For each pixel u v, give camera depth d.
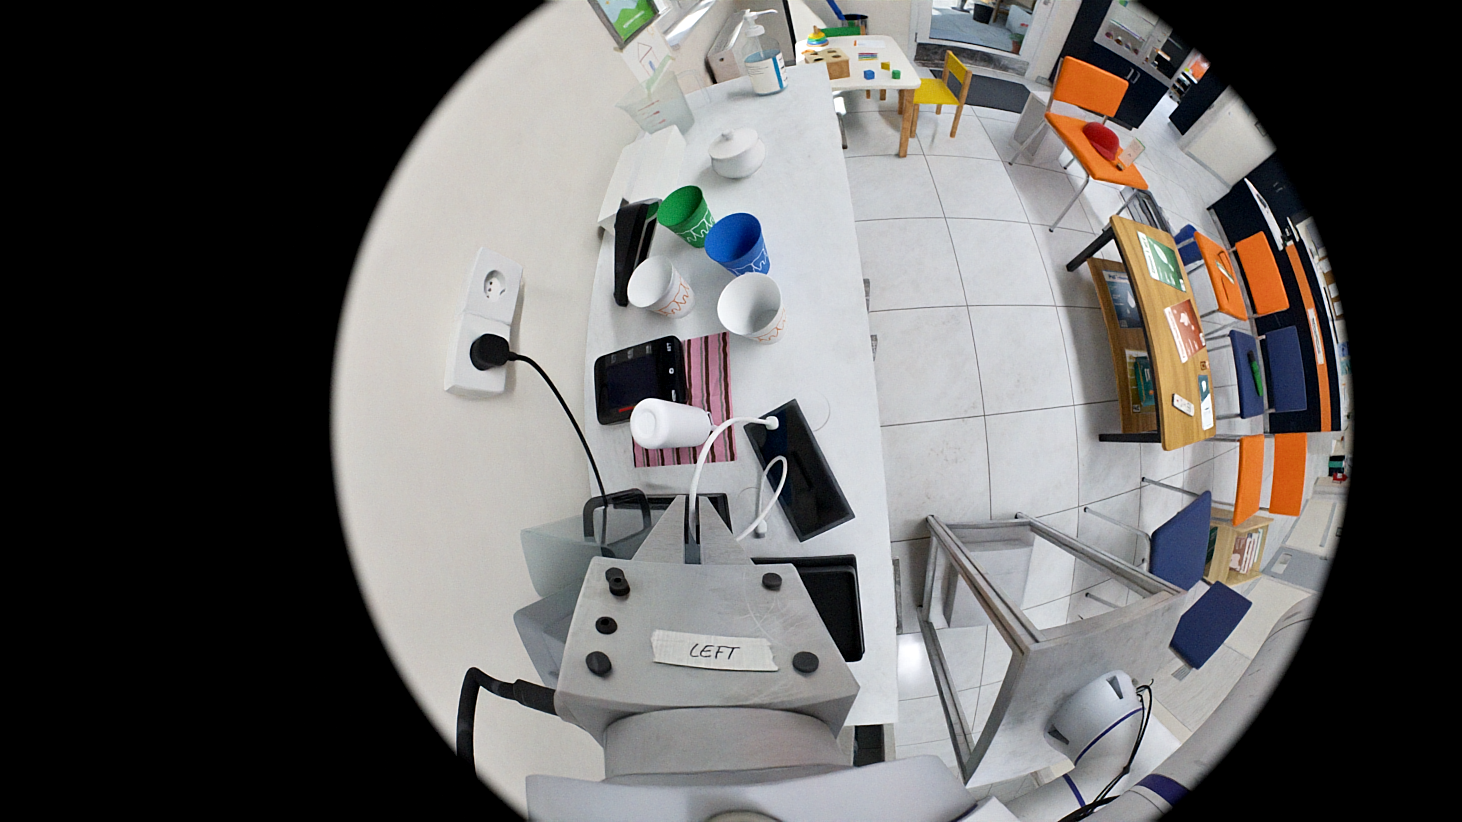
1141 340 1.026
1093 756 0.179
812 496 0.390
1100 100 0.588
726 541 0.137
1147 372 0.966
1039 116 0.926
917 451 1.232
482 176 0.132
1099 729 0.218
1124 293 1.036
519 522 0.263
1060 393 1.202
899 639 1.198
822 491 0.390
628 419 0.374
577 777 0.120
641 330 0.416
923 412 1.237
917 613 1.165
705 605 0.074
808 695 0.053
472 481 0.196
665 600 0.070
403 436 0.094
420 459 0.118
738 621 0.071
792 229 0.408
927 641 0.928
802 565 0.365
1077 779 0.150
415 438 0.113
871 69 0.809
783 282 0.405
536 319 0.316
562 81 0.169
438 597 0.094
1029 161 1.240
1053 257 1.226
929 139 1.291
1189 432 0.722
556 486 0.348
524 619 0.152
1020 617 0.432
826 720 0.056
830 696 0.054
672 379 0.384
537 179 0.242
